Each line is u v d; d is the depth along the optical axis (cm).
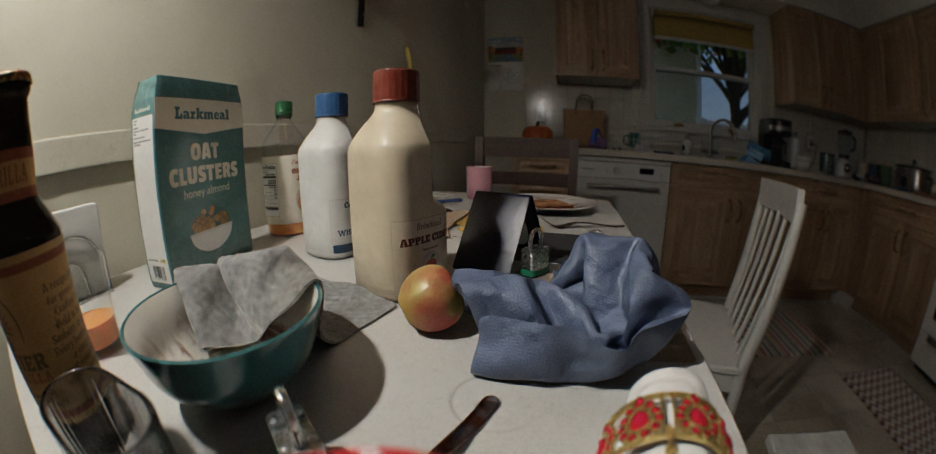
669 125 240.6
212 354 23.4
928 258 80.5
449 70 191.6
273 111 76.2
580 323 25.9
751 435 88.8
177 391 14.5
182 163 37.4
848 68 149.1
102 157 36.0
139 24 37.5
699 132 226.6
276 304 24.3
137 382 19.1
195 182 40.3
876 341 113.9
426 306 29.3
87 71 30.4
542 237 46.9
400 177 34.5
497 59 260.7
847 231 157.0
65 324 10.1
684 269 201.9
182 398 14.9
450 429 20.2
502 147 137.1
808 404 92.9
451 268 49.3
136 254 45.0
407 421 20.7
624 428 12.0
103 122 35.8
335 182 49.1
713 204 188.2
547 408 22.0
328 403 21.7
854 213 152.8
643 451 11.2
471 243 48.3
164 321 20.9
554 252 55.7
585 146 239.5
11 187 7.0
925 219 84.3
